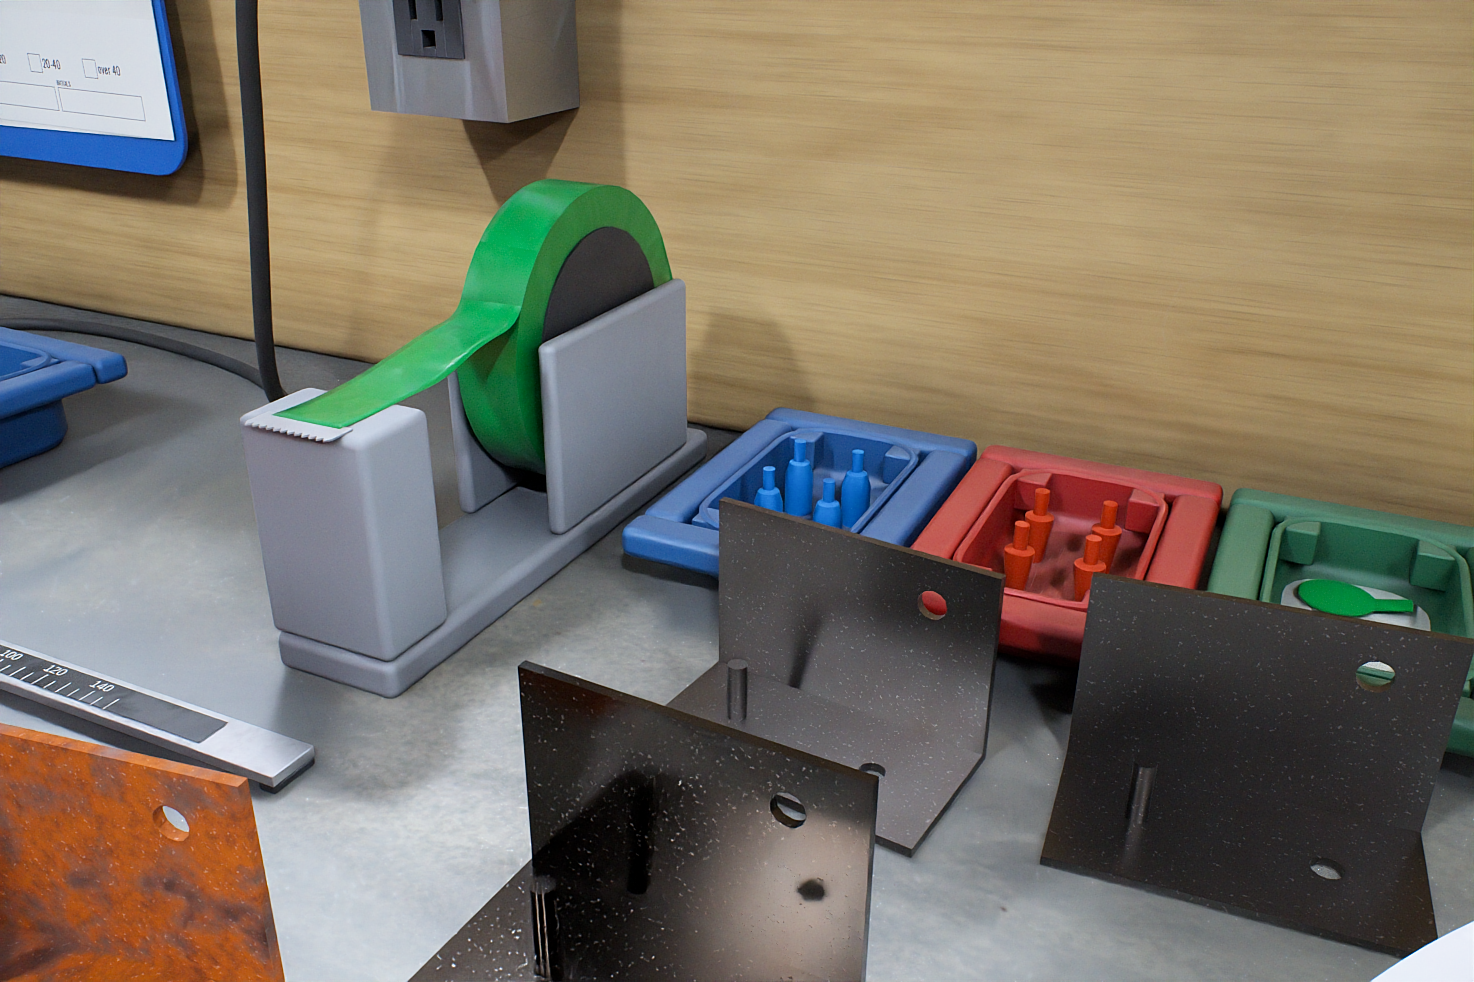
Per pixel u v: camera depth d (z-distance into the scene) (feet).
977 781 1.144
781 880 0.902
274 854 1.050
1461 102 1.345
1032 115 1.539
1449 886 1.027
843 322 1.755
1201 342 1.553
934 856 1.052
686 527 1.425
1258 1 1.390
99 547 1.555
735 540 1.237
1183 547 1.388
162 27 1.994
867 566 1.160
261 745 1.152
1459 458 1.477
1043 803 1.117
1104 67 1.483
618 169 1.820
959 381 1.712
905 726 1.202
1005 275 1.629
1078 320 1.610
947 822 1.092
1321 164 1.423
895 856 1.052
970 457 1.646
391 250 2.062
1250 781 1.113
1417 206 1.398
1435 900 1.013
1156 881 1.014
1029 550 1.403
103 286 2.405
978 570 1.101
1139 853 1.044
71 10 2.060
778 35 1.641
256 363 2.194
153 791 0.850
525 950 0.941
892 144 1.629
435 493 1.706
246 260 2.215
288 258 2.169
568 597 1.448
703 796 0.909
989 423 1.716
